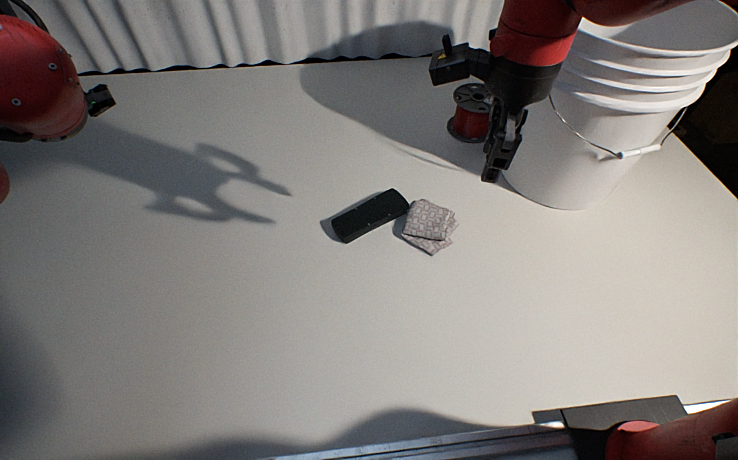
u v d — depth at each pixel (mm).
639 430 521
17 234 790
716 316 676
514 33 365
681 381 606
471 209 834
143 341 647
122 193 864
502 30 378
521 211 830
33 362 625
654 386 601
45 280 721
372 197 856
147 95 1110
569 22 347
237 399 589
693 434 390
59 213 826
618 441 513
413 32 1191
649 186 878
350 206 839
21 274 730
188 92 1119
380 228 800
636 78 576
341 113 1055
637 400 554
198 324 666
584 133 674
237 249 766
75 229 798
